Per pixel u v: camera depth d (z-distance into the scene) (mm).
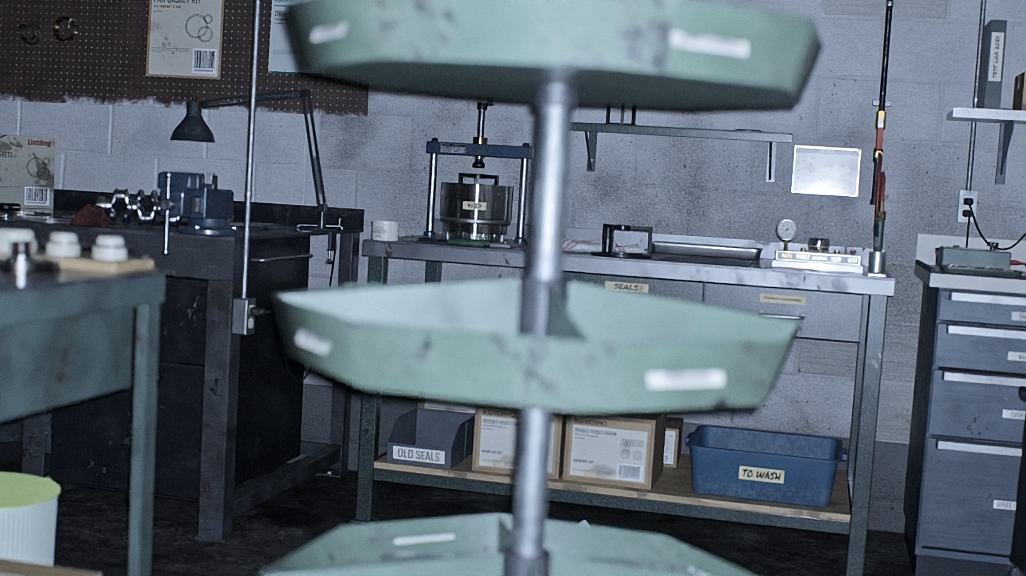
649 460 3954
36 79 5026
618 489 3939
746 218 4466
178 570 3521
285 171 4844
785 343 1625
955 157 4294
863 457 3762
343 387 4814
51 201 4932
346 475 4770
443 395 1562
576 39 1483
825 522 3804
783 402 4477
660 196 4529
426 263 4664
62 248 2385
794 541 4222
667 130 4308
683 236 4501
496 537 2260
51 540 2841
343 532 2128
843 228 4393
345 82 4734
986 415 3715
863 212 4374
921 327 4236
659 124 4513
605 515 4418
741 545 4136
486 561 1884
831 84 4371
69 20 4940
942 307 3724
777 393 4480
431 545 2198
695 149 4490
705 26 1526
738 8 1537
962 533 3752
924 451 3782
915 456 4063
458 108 4675
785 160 4423
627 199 4556
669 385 1552
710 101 1941
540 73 1643
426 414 4385
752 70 1584
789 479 3861
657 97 1929
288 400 4436
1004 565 3786
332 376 4854
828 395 4441
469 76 1758
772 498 3883
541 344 1500
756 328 1900
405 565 1870
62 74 4998
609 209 4573
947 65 4281
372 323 1553
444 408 4404
